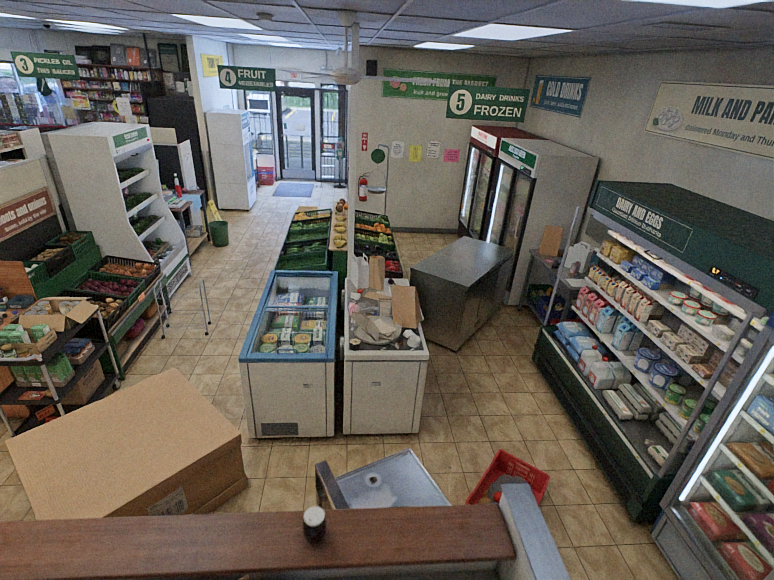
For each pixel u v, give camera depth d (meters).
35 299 3.474
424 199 7.800
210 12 3.279
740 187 3.156
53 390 2.966
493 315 5.476
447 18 2.674
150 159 5.154
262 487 3.070
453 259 4.864
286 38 6.233
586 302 4.039
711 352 2.879
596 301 3.912
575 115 5.426
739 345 2.565
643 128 4.194
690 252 2.682
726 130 3.269
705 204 3.154
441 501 2.270
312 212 6.183
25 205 3.888
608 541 2.866
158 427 2.834
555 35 3.245
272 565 1.495
